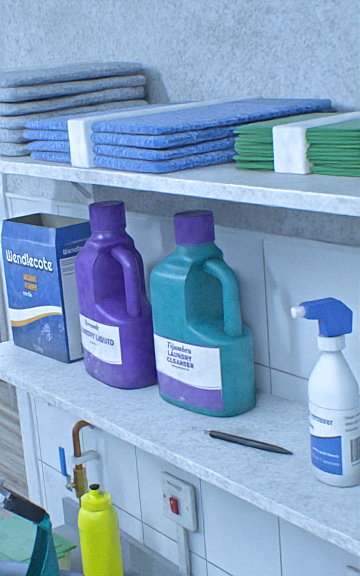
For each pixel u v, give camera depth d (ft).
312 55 4.368
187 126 3.862
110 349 5.291
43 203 6.684
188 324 4.788
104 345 5.326
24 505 5.303
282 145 3.530
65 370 5.742
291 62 4.485
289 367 4.914
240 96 4.691
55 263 5.704
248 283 5.044
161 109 4.385
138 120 4.083
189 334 4.790
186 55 5.103
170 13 5.141
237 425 4.703
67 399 5.271
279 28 4.504
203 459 4.368
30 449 7.626
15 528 6.561
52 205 6.585
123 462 6.509
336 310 3.876
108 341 5.288
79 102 5.093
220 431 4.653
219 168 3.869
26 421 7.580
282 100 4.373
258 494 3.997
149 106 4.760
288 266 4.764
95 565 6.151
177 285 4.780
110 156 4.172
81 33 5.885
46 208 6.663
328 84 4.325
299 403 4.907
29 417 7.524
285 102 4.235
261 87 4.684
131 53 5.504
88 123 4.214
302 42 4.402
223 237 5.136
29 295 6.021
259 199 3.346
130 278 5.179
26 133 4.732
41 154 4.673
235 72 4.816
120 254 5.213
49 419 7.299
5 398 19.070
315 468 4.056
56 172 4.459
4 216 7.159
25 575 5.298
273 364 5.012
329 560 4.967
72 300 5.790
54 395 5.353
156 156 3.846
